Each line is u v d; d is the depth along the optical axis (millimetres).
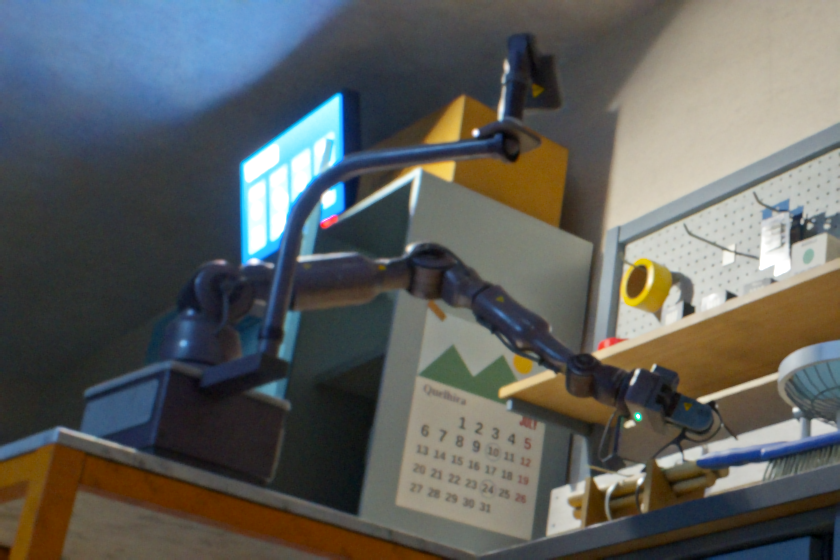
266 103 3813
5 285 5013
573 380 2013
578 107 3449
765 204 2596
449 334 2875
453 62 3588
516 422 2942
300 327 3023
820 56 2825
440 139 3075
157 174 4208
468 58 3568
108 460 1527
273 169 3602
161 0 3410
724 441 2500
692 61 3150
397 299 2811
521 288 3027
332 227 3157
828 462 1589
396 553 1783
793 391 1870
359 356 2975
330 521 1715
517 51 1798
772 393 2629
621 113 3299
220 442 1810
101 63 3676
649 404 1969
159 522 1754
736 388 2708
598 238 3211
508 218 3042
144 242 4636
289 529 1673
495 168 3082
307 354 3100
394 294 3284
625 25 3405
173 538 1824
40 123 3971
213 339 1885
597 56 3456
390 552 1776
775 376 2637
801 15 2911
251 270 1959
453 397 2849
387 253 3264
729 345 2493
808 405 1804
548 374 2691
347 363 3006
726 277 2768
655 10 3326
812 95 2807
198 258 4727
